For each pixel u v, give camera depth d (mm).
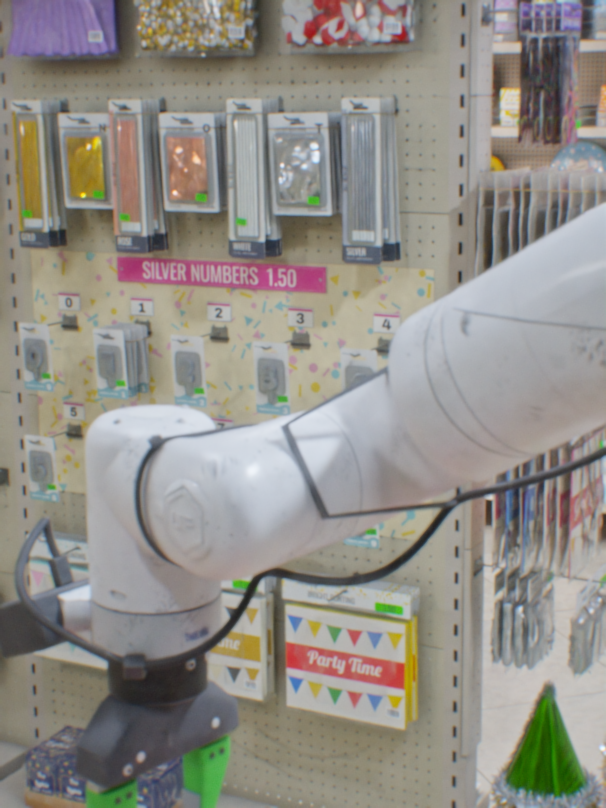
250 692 2851
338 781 2892
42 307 3005
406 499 805
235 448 746
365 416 807
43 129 2809
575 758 2731
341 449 790
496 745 3634
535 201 2443
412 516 2705
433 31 2510
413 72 2541
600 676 4051
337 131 2558
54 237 2856
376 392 803
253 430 773
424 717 2775
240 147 2594
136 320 2901
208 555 738
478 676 2754
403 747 2808
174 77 2761
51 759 2943
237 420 2840
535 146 5450
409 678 2714
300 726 2909
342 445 792
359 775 2867
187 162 2663
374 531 2618
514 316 621
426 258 2595
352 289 2673
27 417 3079
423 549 2708
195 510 734
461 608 2695
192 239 2810
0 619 895
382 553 2749
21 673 3223
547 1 5053
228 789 3021
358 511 764
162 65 2768
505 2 5078
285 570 798
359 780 2869
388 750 2825
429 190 2569
